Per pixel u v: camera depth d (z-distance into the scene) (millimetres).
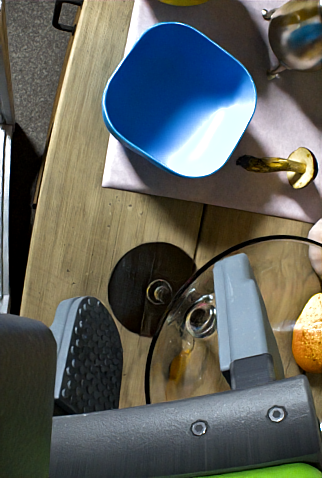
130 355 337
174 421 96
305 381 91
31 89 1124
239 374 105
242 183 352
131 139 311
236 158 349
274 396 91
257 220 361
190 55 310
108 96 294
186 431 93
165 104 320
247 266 139
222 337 118
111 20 306
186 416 96
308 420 83
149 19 315
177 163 323
